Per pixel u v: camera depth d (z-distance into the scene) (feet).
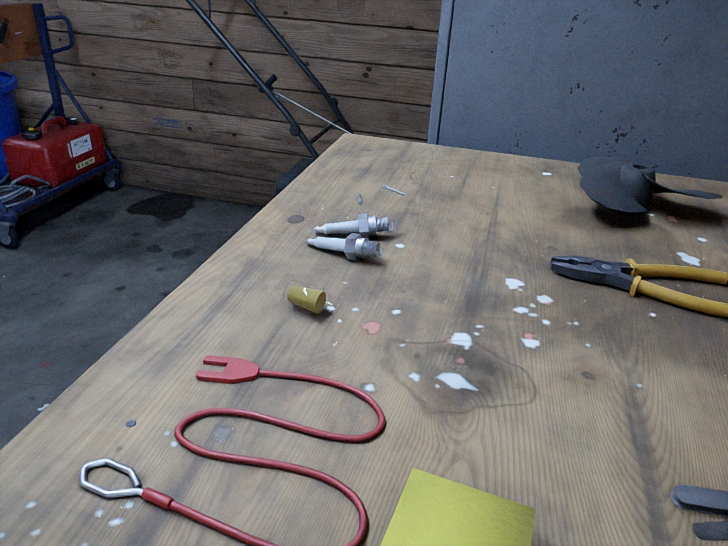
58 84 8.786
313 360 1.291
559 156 2.880
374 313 1.467
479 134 2.931
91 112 9.111
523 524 0.864
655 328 1.475
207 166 9.023
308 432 1.092
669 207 2.197
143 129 9.012
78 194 9.175
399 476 1.023
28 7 8.149
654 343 1.417
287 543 0.899
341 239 1.707
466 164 2.508
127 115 8.970
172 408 1.139
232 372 1.224
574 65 2.676
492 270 1.695
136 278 7.074
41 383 5.380
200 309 1.442
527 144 2.893
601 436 1.134
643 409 1.208
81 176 8.352
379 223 1.805
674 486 1.036
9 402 5.147
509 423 1.152
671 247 1.894
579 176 2.450
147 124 8.953
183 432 1.086
